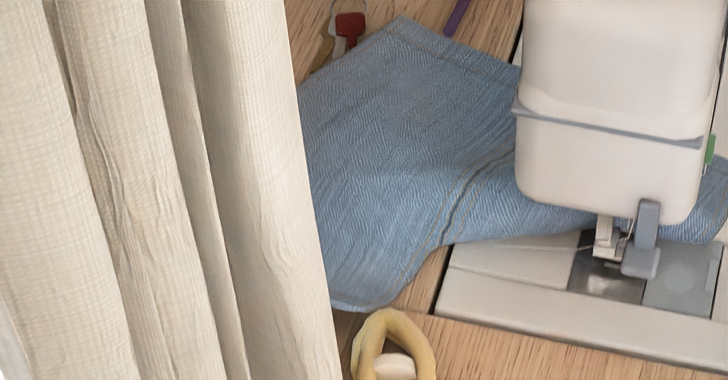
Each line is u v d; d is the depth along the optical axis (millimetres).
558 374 924
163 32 494
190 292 564
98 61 462
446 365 932
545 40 774
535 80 801
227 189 607
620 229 963
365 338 922
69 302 440
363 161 1004
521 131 833
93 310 447
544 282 966
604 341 936
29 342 448
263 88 544
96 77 467
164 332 576
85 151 448
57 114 387
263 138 563
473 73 1075
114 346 465
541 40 776
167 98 522
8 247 414
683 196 833
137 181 506
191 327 580
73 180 406
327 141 1015
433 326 950
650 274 854
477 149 1011
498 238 979
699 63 761
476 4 1121
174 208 524
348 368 934
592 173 836
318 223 986
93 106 429
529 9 771
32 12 362
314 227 646
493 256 980
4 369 457
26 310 437
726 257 974
